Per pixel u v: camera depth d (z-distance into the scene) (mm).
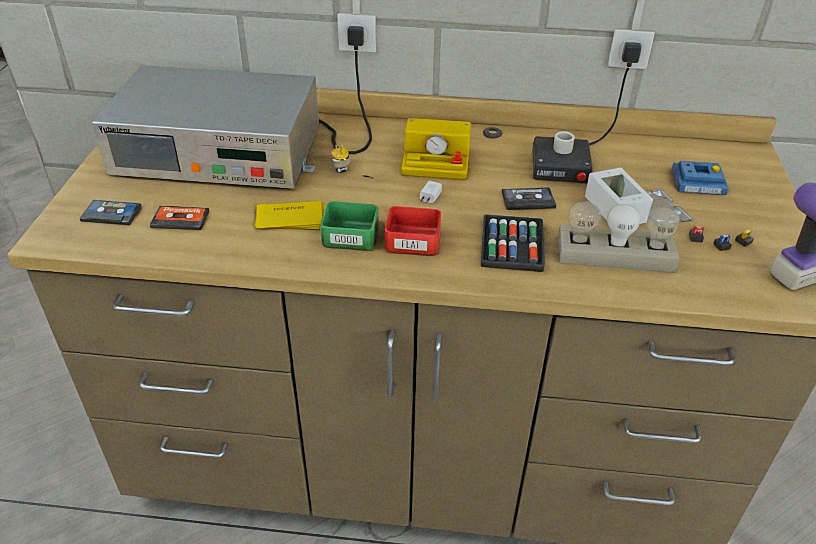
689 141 1722
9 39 1786
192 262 1372
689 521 1713
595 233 1402
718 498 1645
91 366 1592
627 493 1671
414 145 1615
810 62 1608
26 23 1754
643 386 1442
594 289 1331
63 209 1491
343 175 1596
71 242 1412
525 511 1761
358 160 1642
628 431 1485
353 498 1807
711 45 1608
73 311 1485
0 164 3245
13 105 3642
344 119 1778
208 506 2001
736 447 1528
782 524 1983
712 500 1652
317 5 1649
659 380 1426
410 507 1886
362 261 1381
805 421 2244
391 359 1418
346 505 1831
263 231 1445
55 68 1822
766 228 1474
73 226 1449
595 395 1474
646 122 1718
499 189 1564
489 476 1687
